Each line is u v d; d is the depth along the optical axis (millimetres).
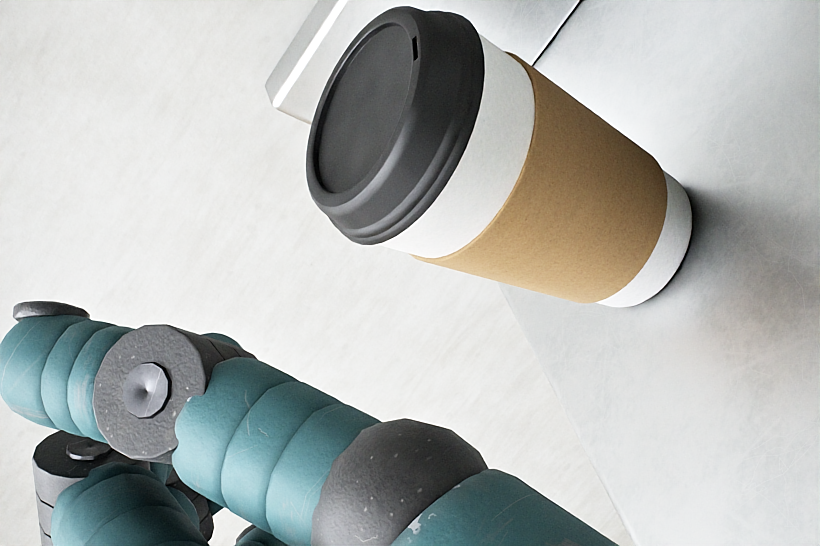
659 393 363
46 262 485
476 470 143
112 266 494
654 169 364
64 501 168
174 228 492
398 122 312
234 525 600
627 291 370
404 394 579
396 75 325
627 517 357
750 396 336
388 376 569
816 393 319
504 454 622
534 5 454
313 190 341
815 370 322
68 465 172
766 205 354
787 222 346
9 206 467
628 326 383
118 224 484
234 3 443
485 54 323
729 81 383
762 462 326
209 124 468
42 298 495
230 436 149
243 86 463
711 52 394
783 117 360
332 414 148
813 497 310
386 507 137
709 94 388
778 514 317
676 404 357
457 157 312
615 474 367
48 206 471
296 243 512
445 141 311
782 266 342
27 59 434
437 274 541
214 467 150
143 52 444
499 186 324
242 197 491
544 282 356
